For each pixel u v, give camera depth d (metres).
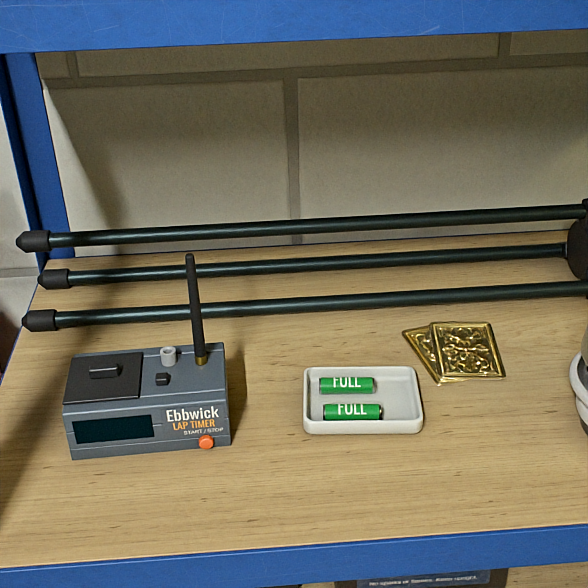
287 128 0.878
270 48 0.827
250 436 0.673
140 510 0.607
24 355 0.776
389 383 0.723
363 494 0.616
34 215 0.895
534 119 0.893
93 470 0.644
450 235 0.964
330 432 0.668
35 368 0.758
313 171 0.905
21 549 0.579
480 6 0.378
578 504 0.603
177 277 0.875
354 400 0.705
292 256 0.925
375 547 0.580
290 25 0.376
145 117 0.857
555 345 0.771
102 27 0.370
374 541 0.579
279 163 0.898
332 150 0.894
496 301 0.837
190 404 0.636
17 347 0.787
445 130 0.892
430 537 0.581
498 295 0.824
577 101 0.885
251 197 0.918
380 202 0.933
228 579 0.586
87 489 0.627
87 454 0.652
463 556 0.592
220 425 0.651
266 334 0.796
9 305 0.970
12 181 0.884
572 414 0.688
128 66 0.826
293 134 0.882
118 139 0.868
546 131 0.902
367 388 0.702
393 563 0.591
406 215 0.817
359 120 0.877
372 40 0.831
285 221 0.811
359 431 0.667
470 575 0.959
